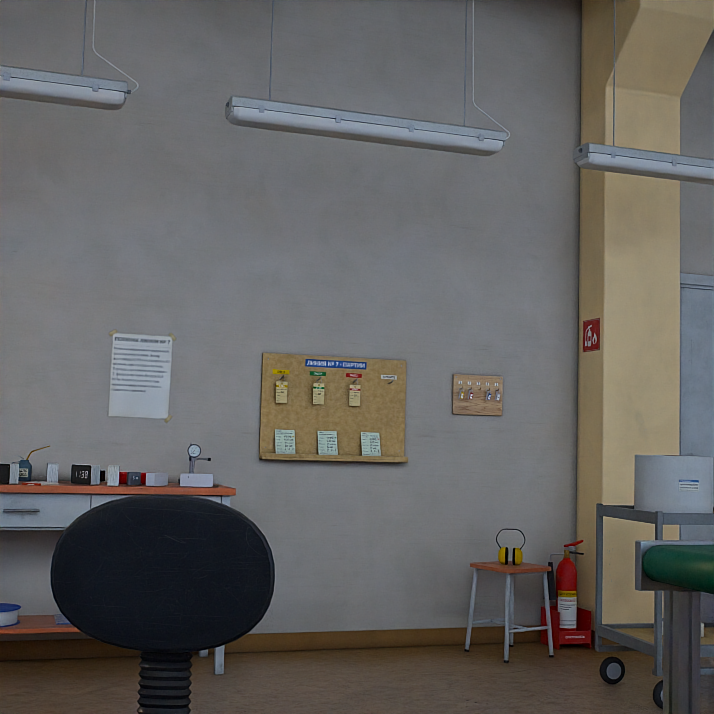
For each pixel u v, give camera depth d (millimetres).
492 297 5882
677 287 5943
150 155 5330
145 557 1996
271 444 5408
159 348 5275
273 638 5349
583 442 5912
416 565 5627
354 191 5665
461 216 5856
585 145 4926
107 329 5201
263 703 4272
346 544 5512
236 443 5365
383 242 5698
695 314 6303
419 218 5775
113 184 5261
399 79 5796
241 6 5538
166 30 5401
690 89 6405
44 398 5084
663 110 5997
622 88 5914
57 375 5110
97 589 1987
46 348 5103
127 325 5234
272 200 5517
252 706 4218
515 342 5907
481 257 5877
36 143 5156
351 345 5598
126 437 5194
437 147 4727
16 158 5121
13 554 4989
